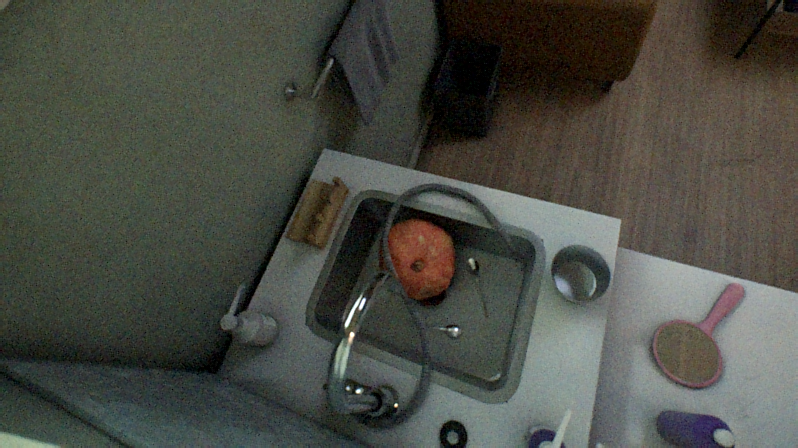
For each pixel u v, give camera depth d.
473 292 1.014
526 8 1.669
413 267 0.948
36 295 0.576
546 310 0.837
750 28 2.043
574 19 1.638
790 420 0.760
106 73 0.600
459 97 1.766
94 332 0.668
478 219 0.944
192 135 0.765
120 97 0.626
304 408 0.830
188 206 0.792
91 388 0.528
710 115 1.875
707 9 2.136
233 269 0.952
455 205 0.970
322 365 0.861
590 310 0.823
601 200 1.785
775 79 1.901
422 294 0.974
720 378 0.805
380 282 0.606
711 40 2.050
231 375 0.883
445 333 0.979
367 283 0.594
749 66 1.952
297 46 0.995
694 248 1.638
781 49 1.964
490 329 0.971
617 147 1.881
